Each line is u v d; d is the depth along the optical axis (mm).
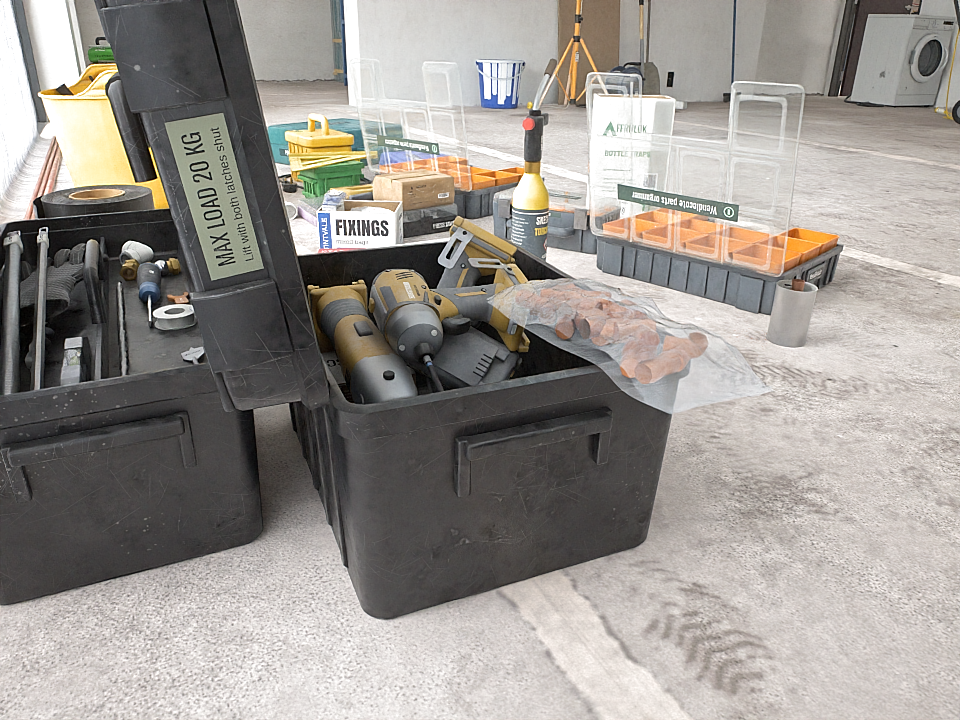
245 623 640
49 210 1204
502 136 3944
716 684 588
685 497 833
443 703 567
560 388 603
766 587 695
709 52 6674
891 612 665
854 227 2118
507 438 589
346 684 581
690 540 760
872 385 1119
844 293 1540
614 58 6137
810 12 7694
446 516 619
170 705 558
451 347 829
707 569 718
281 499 814
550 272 884
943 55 6808
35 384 703
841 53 8016
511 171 2322
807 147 3828
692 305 1447
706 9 6477
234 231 452
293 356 499
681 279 1511
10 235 1021
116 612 647
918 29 6604
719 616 659
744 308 1421
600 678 592
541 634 636
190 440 650
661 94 6604
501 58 5757
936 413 1036
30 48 4099
